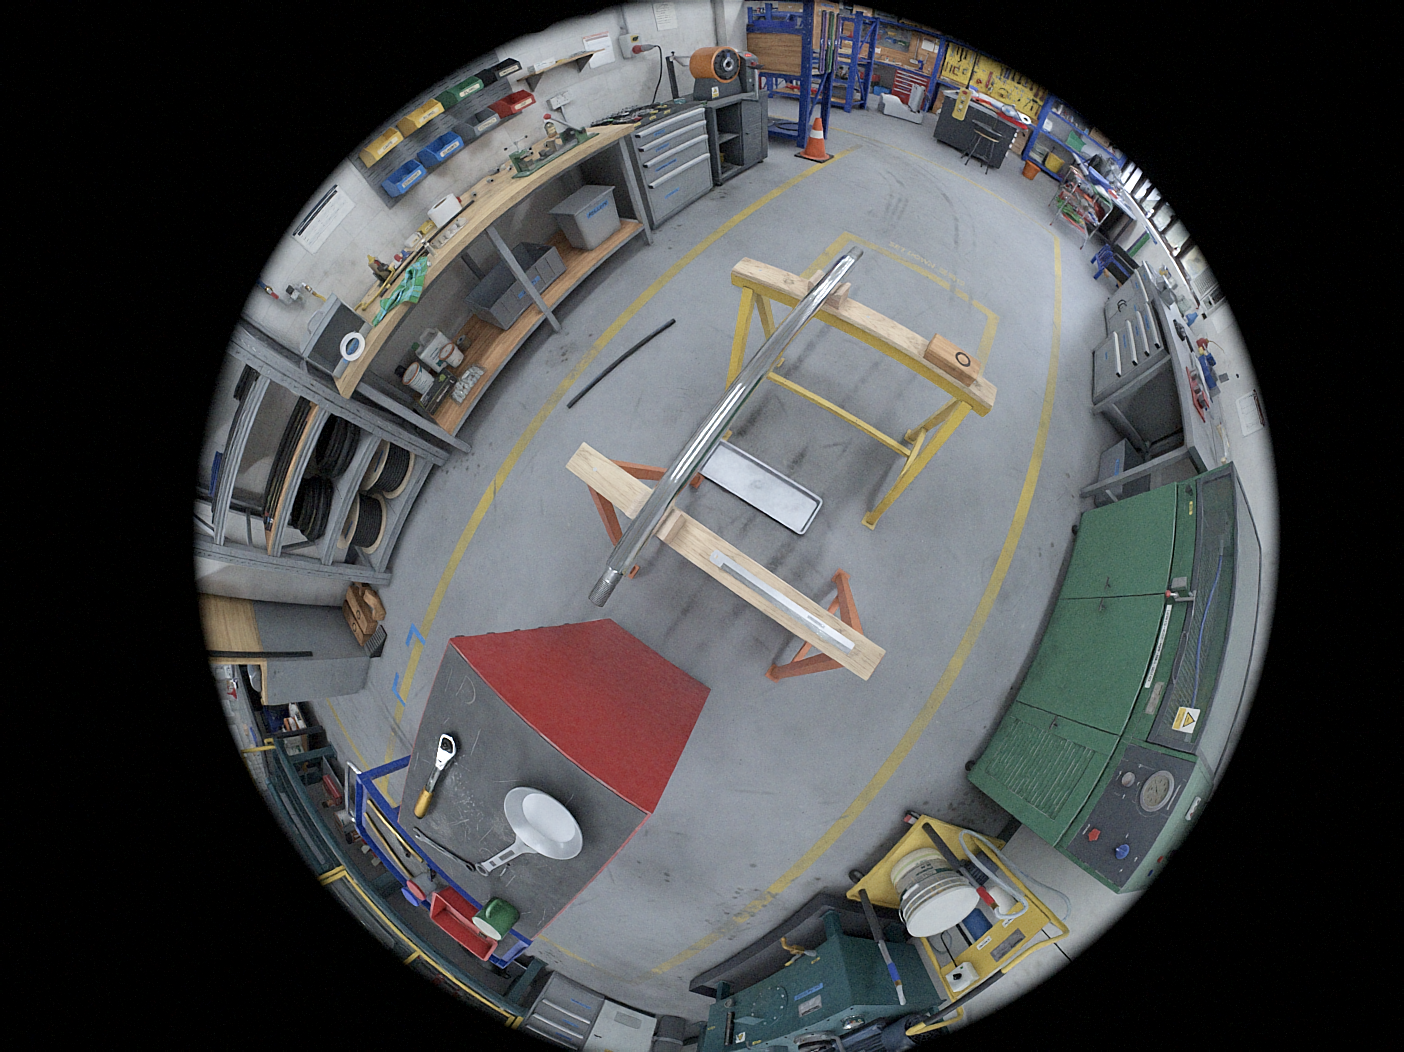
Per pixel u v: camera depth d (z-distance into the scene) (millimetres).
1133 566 824
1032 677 1154
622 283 1736
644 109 1067
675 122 1133
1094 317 1627
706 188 1812
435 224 872
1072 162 1520
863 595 1404
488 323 1526
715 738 1336
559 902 398
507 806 407
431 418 1457
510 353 1487
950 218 1801
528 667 618
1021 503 1426
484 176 938
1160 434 1130
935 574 1400
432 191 755
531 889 402
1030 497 1428
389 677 1422
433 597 1486
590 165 1329
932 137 2208
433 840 417
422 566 1518
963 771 1237
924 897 746
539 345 1693
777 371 1580
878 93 2593
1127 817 330
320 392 683
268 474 700
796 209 1812
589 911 1156
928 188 1891
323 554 989
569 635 907
